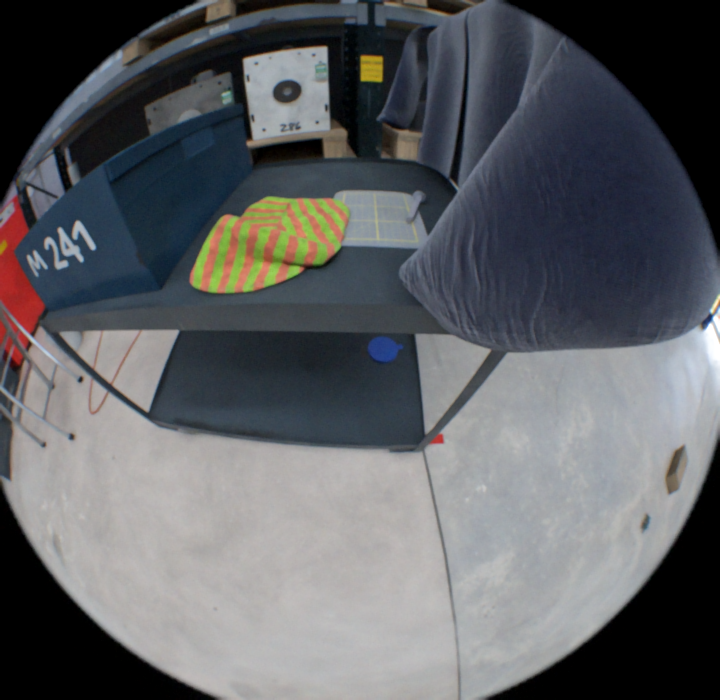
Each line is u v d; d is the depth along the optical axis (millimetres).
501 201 110
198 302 265
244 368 795
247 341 855
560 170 73
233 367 797
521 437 834
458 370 1011
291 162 531
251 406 722
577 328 107
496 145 100
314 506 734
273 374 783
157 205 243
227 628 426
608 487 636
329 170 495
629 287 69
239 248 265
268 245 256
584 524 576
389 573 599
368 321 260
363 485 774
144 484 717
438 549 636
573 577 441
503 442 831
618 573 325
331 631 467
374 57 591
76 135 536
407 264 217
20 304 919
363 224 341
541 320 124
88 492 627
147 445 812
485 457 805
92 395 917
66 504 538
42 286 229
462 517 692
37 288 228
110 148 875
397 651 403
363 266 290
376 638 447
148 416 679
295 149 1212
